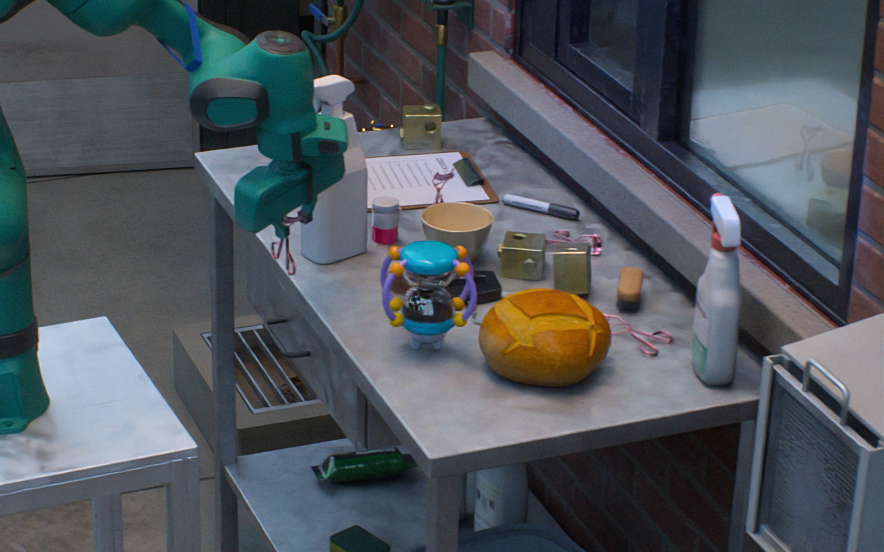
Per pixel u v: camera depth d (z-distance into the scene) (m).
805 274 3.136
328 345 3.274
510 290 3.390
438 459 2.930
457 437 2.975
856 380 2.642
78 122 5.858
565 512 4.026
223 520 4.131
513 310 3.111
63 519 4.349
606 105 3.679
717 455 3.428
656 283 3.426
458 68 4.224
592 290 3.398
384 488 4.024
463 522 3.924
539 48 3.904
